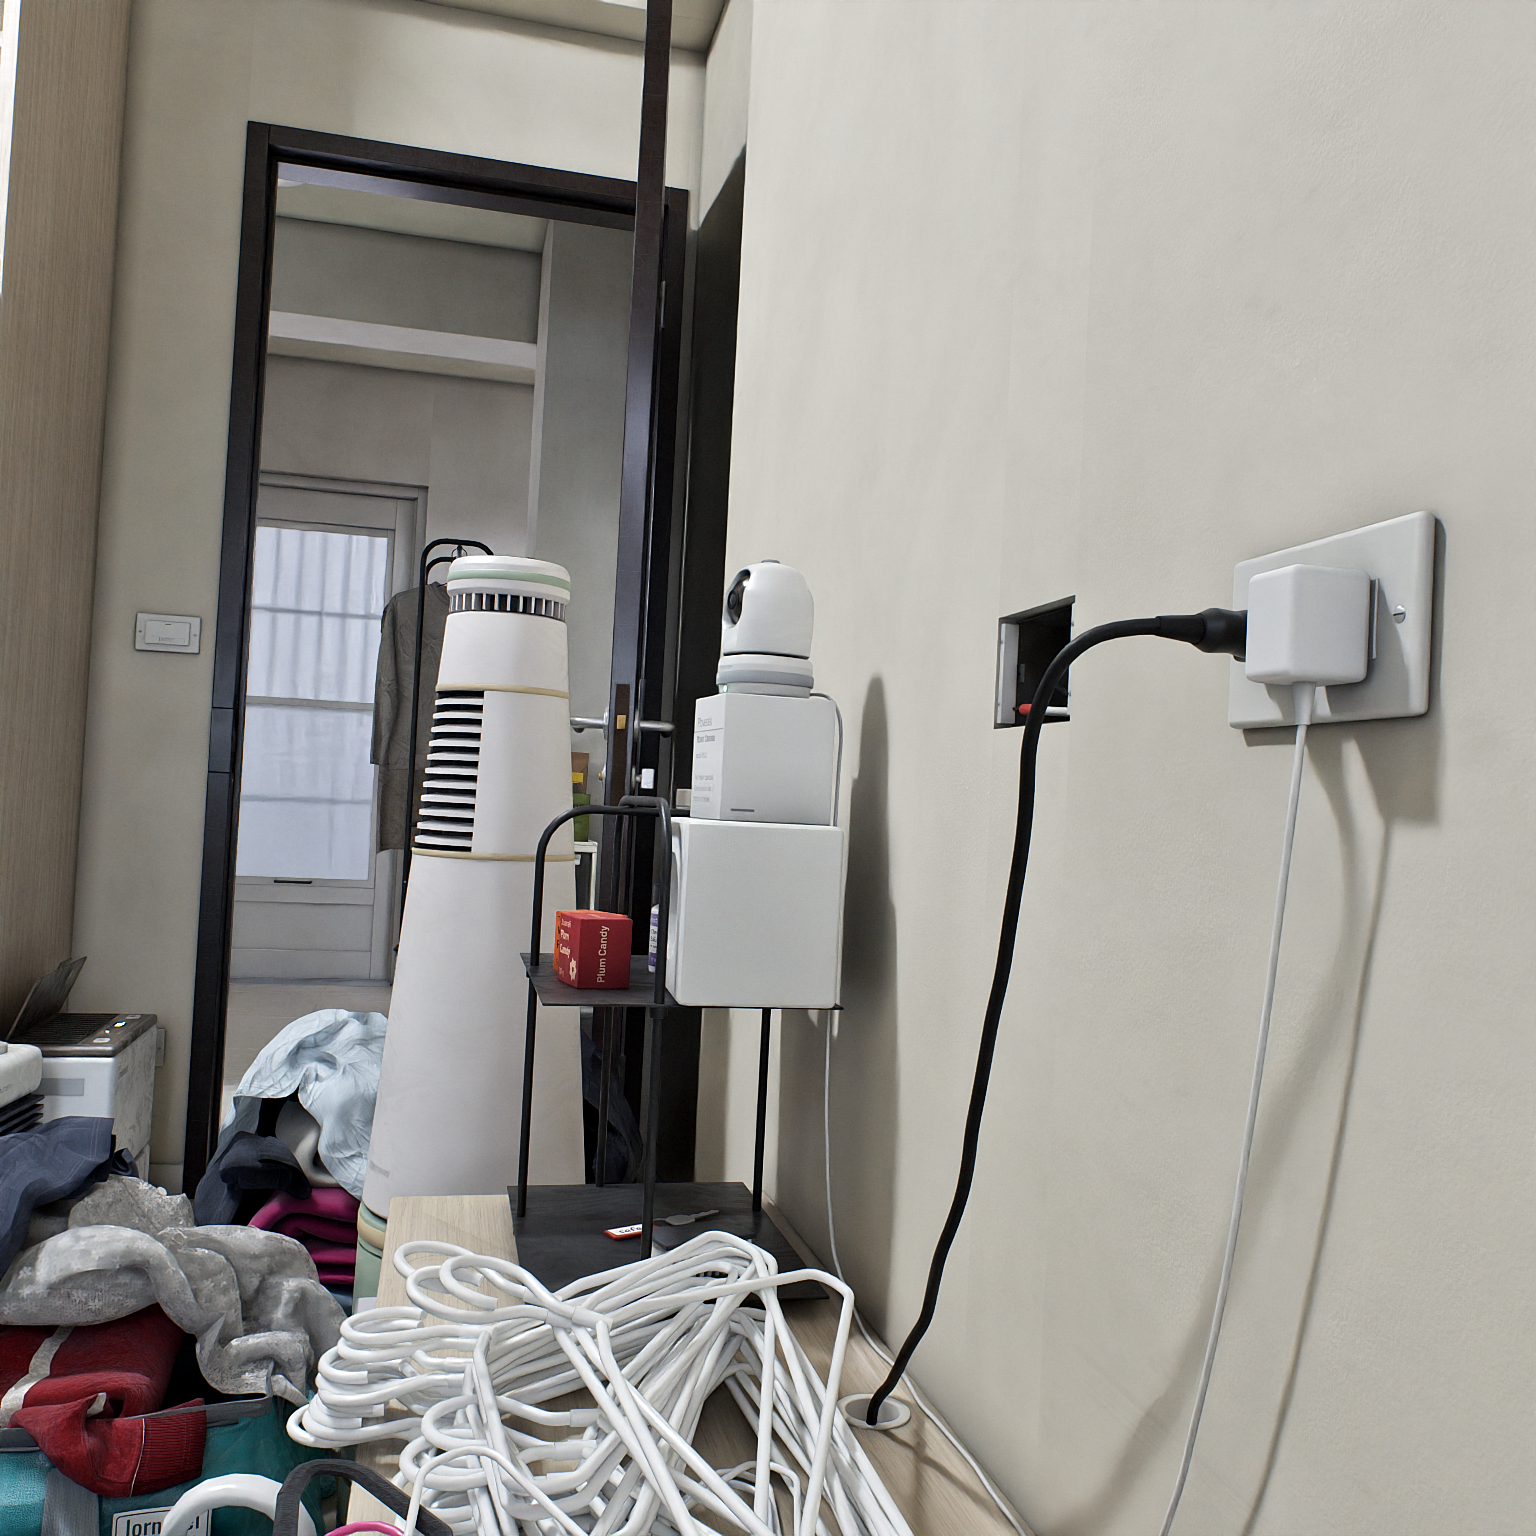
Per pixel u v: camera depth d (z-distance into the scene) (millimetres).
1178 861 644
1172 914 647
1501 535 456
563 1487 620
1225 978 600
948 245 1005
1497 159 467
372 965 5769
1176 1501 579
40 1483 1110
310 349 5520
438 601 4508
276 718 5697
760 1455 677
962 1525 753
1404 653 487
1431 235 497
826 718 1079
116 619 2689
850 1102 1123
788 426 1472
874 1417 861
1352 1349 506
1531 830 436
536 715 1529
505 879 1495
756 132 1733
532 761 1521
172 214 2724
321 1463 607
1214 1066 605
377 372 5707
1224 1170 593
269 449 5601
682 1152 2548
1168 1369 628
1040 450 824
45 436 2309
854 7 1301
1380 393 520
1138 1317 657
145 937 2694
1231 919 598
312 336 4441
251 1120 2025
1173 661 659
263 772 5682
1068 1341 726
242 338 2745
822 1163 1192
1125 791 698
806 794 1073
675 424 2953
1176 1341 623
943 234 1017
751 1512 609
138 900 2692
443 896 1494
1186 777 641
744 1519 608
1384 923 501
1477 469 468
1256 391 602
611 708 2105
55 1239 1218
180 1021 2707
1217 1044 604
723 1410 880
